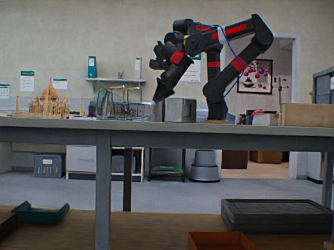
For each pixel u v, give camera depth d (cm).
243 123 844.9
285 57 884.9
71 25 527.8
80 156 468.8
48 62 527.9
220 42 130.1
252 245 153.8
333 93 162.3
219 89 128.7
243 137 129.1
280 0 532.5
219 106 129.1
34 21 526.7
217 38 129.2
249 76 882.5
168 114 134.5
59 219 200.1
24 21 526.4
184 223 207.3
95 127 121.7
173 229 194.7
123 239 174.4
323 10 533.9
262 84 883.3
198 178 489.9
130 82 526.3
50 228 185.8
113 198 368.3
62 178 479.2
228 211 200.2
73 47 528.3
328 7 533.9
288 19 533.1
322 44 534.5
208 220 215.2
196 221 212.4
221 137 129.0
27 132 127.8
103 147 127.8
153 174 531.6
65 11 527.3
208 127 122.3
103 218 128.2
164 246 166.5
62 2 527.0
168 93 136.8
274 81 817.0
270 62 882.9
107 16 528.5
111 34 529.0
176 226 200.7
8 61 526.8
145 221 208.9
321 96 177.0
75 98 529.4
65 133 128.0
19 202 328.5
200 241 169.6
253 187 459.3
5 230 169.5
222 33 128.6
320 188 458.3
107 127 121.8
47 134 127.9
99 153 127.8
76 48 528.4
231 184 479.4
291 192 427.8
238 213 188.7
